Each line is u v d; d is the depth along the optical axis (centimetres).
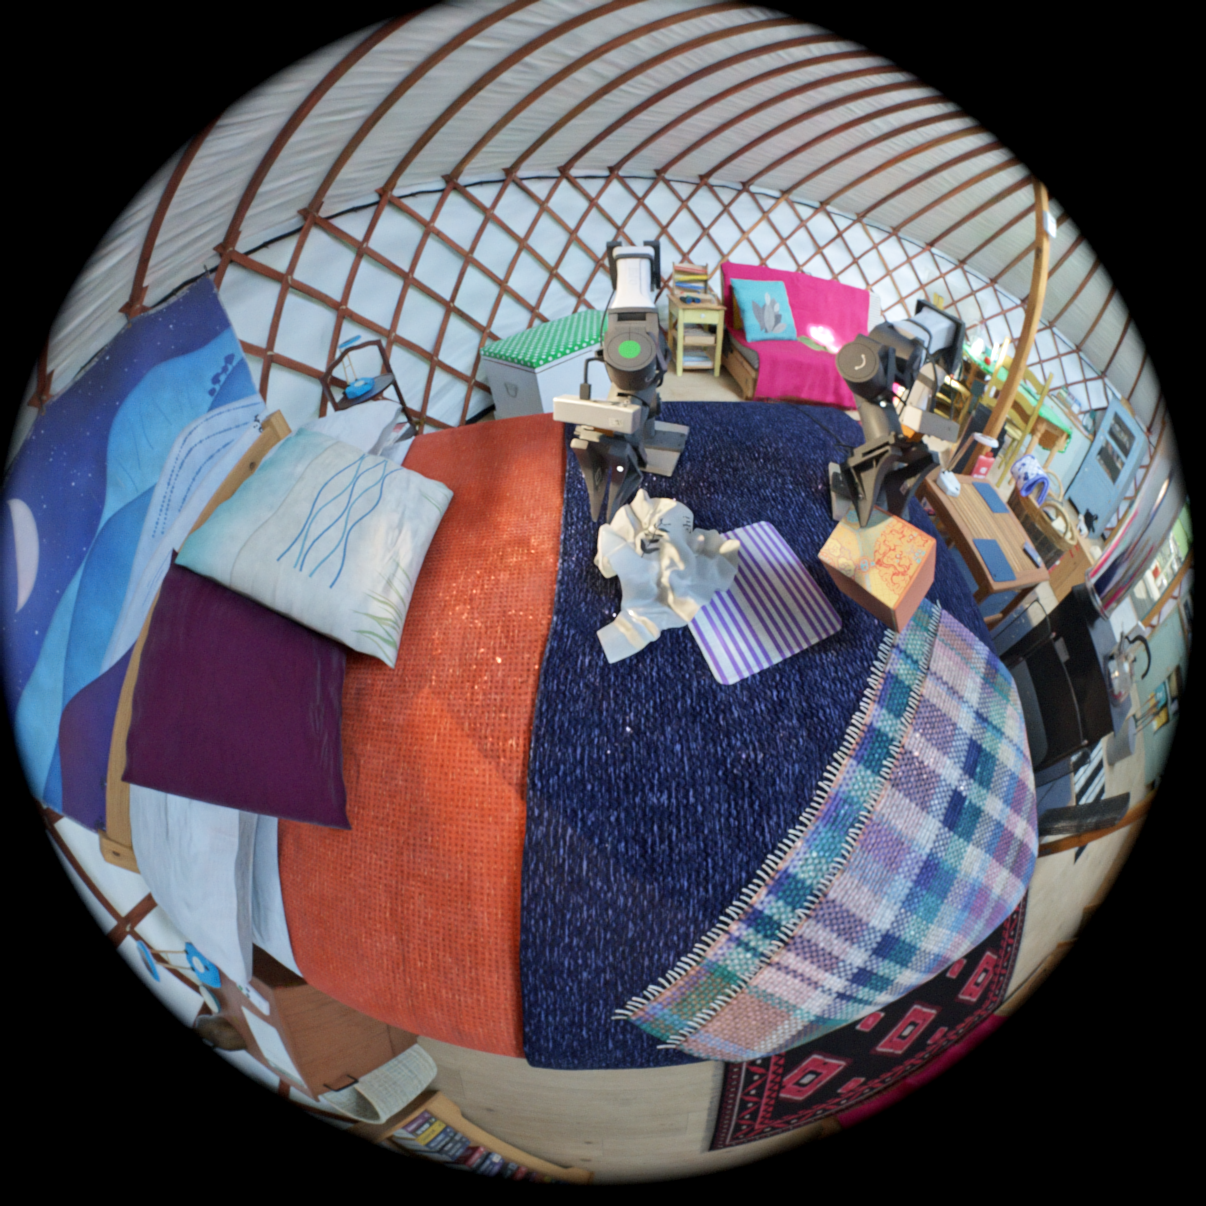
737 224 201.9
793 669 50.2
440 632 60.4
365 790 45.0
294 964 24.2
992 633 102.6
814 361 177.5
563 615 59.0
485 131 72.9
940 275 163.2
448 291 152.5
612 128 93.2
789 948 26.4
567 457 82.9
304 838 39.1
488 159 100.1
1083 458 118.9
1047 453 151.9
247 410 78.9
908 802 34.2
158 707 23.2
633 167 148.9
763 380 192.2
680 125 94.1
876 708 43.7
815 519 66.8
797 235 205.9
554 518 74.4
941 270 158.2
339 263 93.5
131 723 19.1
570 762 45.9
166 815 21.7
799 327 204.1
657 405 70.7
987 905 17.2
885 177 87.5
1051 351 102.7
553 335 175.0
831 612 54.4
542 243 173.2
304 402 111.7
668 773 44.2
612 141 110.1
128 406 30.1
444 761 47.8
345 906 33.2
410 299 137.2
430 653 58.2
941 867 26.2
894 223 146.8
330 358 111.0
